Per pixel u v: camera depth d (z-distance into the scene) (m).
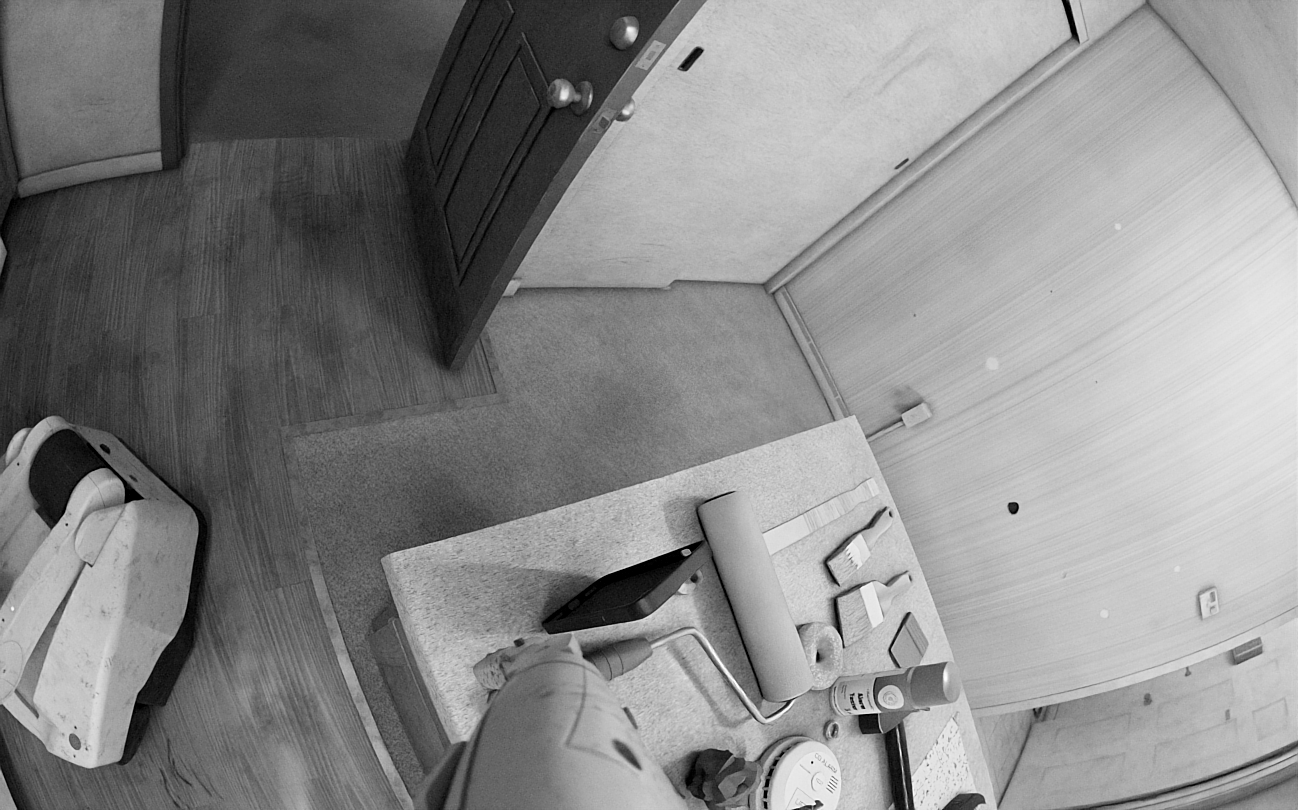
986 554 2.000
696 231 1.841
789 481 0.688
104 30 0.499
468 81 1.157
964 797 0.594
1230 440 1.126
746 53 1.084
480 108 1.122
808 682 0.485
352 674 0.964
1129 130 1.241
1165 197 1.202
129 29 0.568
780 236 2.216
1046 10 1.104
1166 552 1.354
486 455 1.424
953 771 0.636
